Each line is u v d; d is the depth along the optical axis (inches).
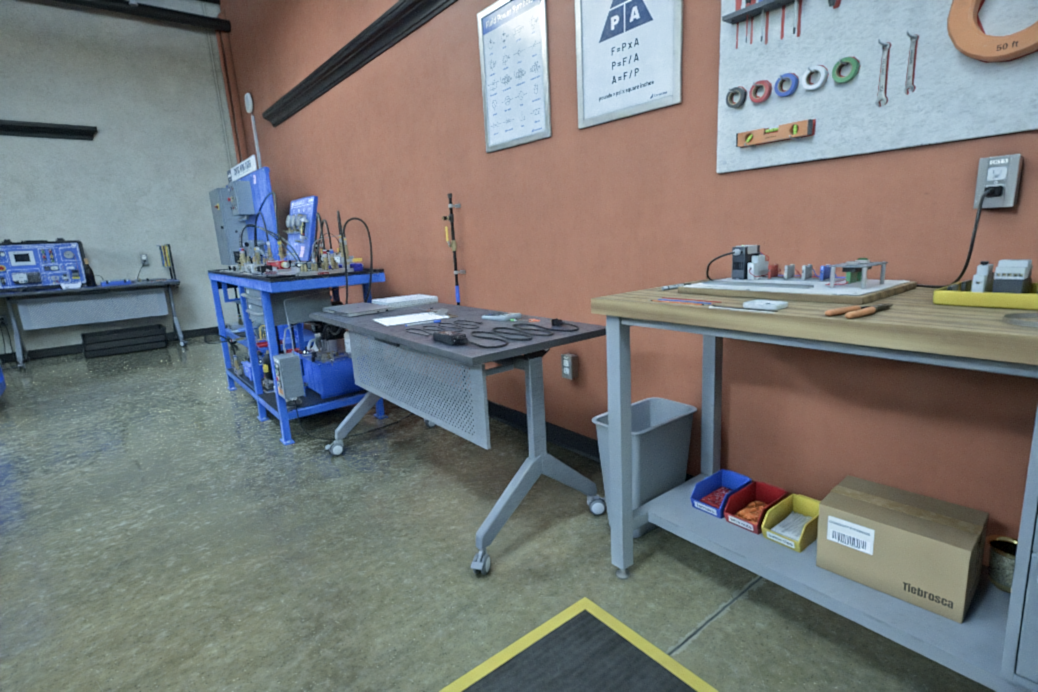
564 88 92.20
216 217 220.77
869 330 39.23
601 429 74.67
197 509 90.96
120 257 245.47
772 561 56.84
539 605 63.07
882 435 62.39
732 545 59.92
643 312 55.27
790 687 50.65
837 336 40.99
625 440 63.14
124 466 111.02
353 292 185.69
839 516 53.13
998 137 50.66
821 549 54.99
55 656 59.95
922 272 56.81
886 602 50.25
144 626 63.63
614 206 87.83
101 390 173.29
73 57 227.99
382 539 78.62
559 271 100.93
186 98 253.24
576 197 94.24
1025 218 50.14
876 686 50.43
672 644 56.31
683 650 55.47
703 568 68.25
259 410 134.89
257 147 246.86
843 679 51.29
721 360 74.02
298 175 210.25
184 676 55.90
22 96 220.21
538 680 52.14
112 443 124.75
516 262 110.82
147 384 177.78
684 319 51.49
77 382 185.85
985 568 54.41
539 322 81.72
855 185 60.27
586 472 96.49
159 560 76.79
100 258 241.21
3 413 153.81
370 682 53.62
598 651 55.26
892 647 54.78
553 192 98.62
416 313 98.43
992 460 54.99
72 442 126.97
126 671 57.11
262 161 246.39
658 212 81.29
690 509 67.79
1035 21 47.29
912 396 59.41
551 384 108.50
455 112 119.02
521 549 74.25
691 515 66.40
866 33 56.74
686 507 68.31
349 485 96.49
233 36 247.62
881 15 55.52
